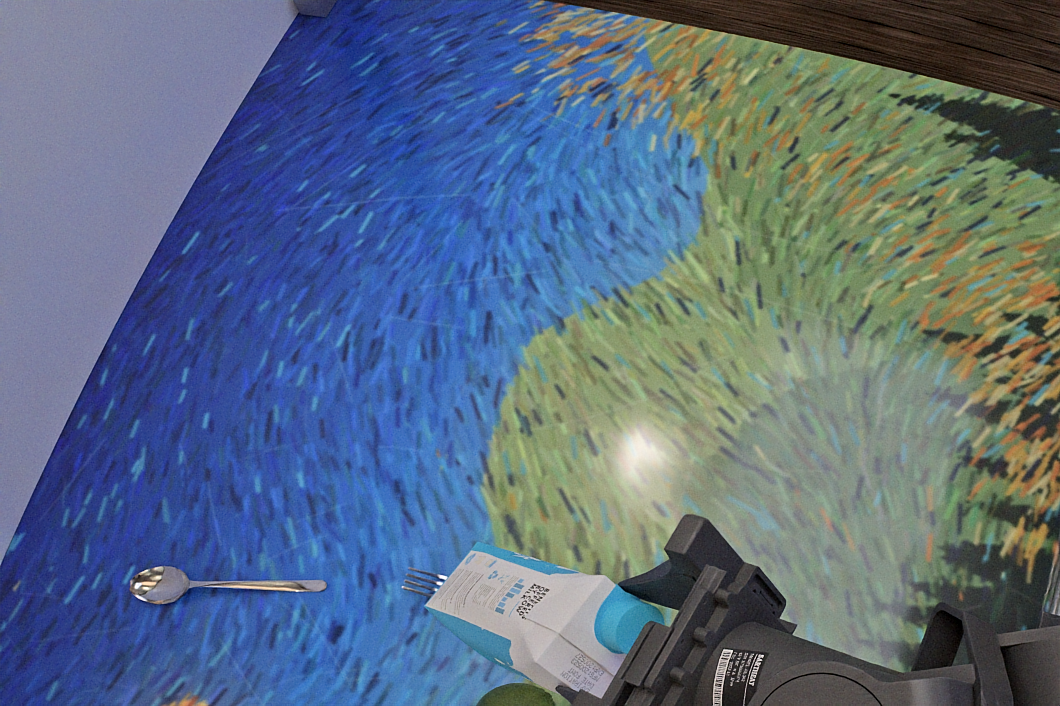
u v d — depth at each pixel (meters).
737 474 0.980
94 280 0.969
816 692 0.350
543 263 1.036
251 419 0.998
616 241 1.042
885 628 0.944
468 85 1.094
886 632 0.943
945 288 1.027
